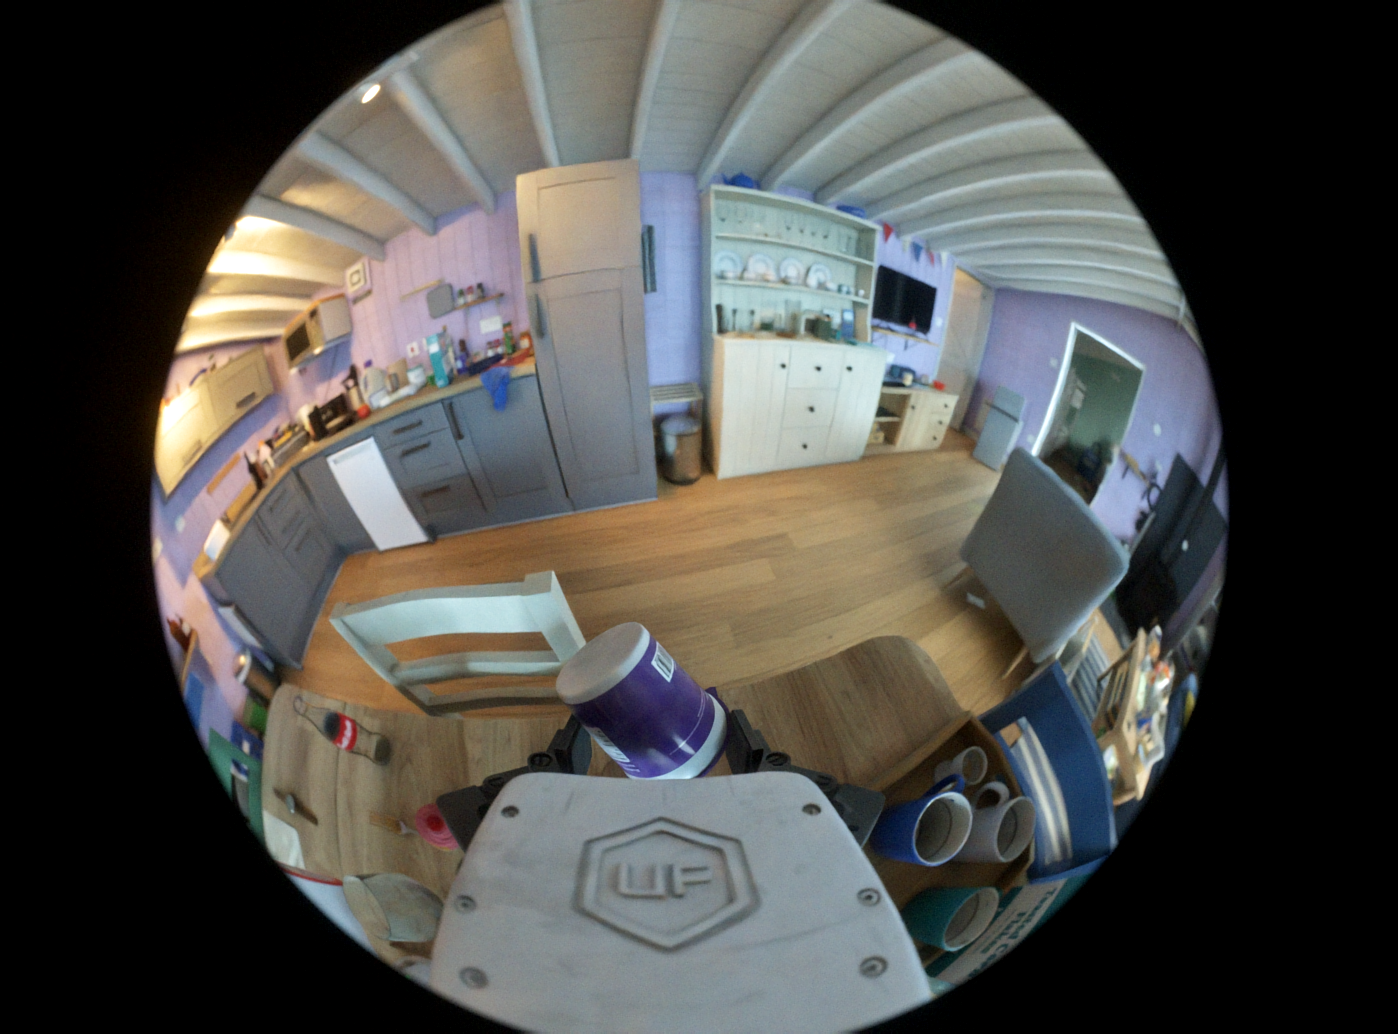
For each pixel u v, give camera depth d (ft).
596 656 0.425
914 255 5.058
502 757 0.882
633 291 3.551
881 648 1.266
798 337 5.356
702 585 4.585
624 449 5.102
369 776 0.565
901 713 1.000
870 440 7.363
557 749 0.316
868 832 0.176
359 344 3.542
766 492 6.289
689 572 4.774
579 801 0.194
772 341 4.853
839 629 3.899
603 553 5.080
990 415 6.780
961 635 3.486
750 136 2.465
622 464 5.270
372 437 3.477
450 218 2.903
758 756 0.341
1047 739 0.444
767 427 6.011
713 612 4.226
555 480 5.098
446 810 0.165
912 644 1.254
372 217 1.615
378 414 3.249
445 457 4.232
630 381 4.383
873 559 4.835
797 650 3.719
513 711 3.002
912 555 4.839
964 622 3.645
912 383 6.826
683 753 0.366
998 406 6.403
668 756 0.358
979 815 0.417
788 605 4.262
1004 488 2.755
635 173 2.425
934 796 0.491
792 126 2.061
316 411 2.705
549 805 0.181
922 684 1.082
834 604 4.219
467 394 3.749
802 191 4.017
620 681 0.358
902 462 7.347
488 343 4.695
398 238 2.615
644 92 1.292
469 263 3.690
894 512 5.763
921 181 2.453
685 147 2.816
